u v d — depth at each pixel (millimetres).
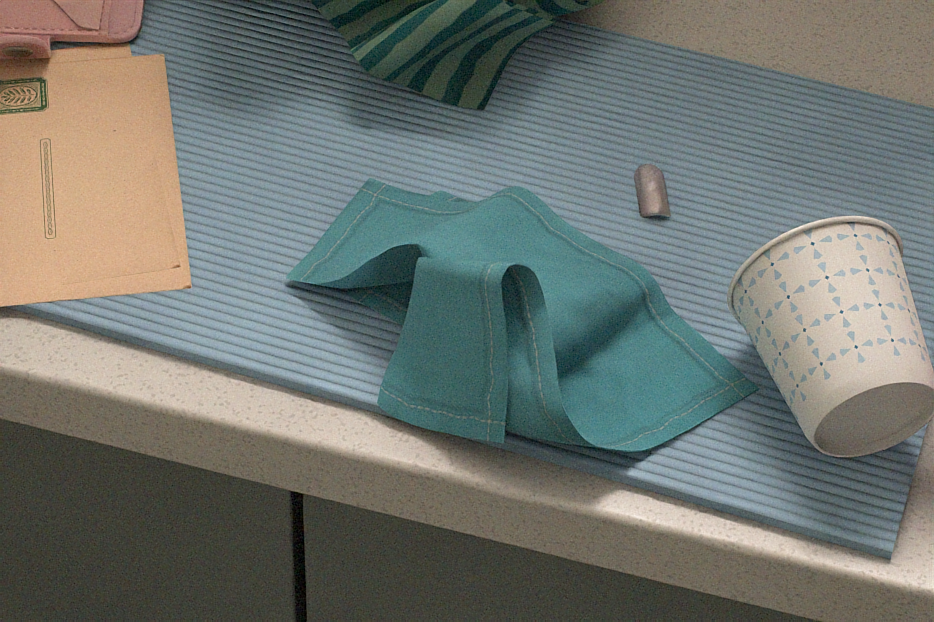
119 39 911
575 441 749
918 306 822
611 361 795
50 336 802
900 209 860
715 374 793
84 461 848
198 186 856
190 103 891
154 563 882
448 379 767
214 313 807
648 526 750
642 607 813
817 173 874
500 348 751
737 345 805
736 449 769
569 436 748
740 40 939
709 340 806
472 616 846
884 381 732
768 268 761
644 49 926
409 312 787
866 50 937
